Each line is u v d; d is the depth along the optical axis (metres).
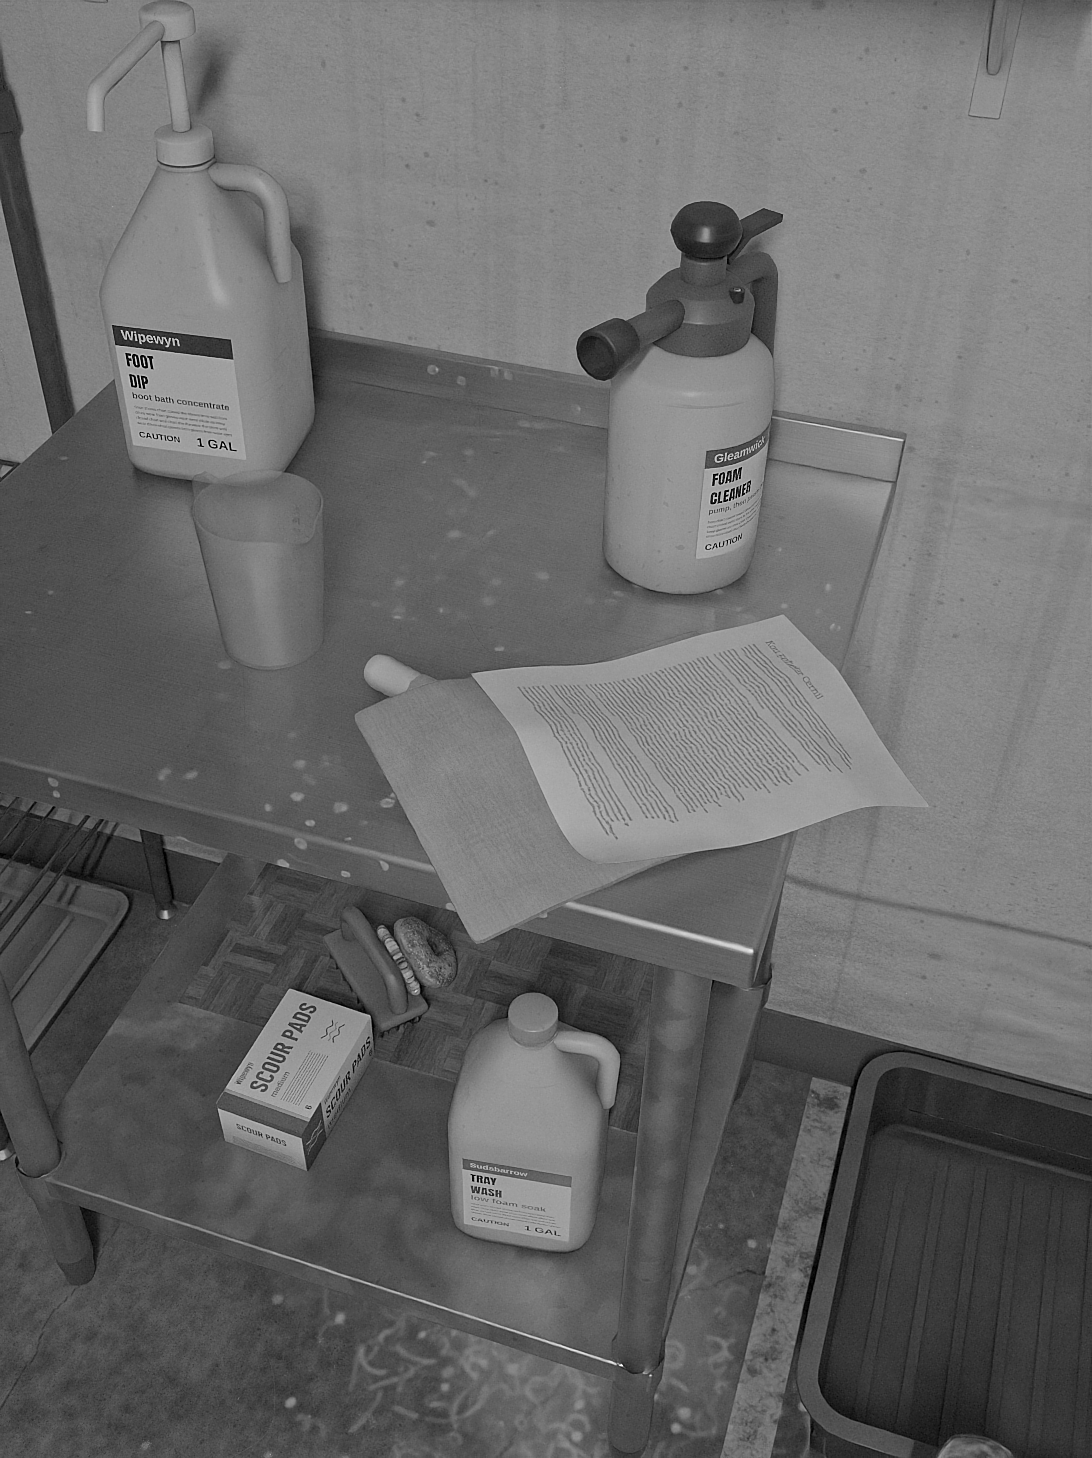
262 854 1.091
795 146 1.272
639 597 1.273
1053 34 1.159
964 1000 1.843
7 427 1.748
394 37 1.321
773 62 1.236
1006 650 1.515
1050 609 1.471
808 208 1.301
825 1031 1.949
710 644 1.221
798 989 1.925
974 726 1.585
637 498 1.226
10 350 1.675
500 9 1.278
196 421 1.340
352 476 1.402
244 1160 1.634
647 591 1.279
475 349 1.490
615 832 1.051
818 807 1.085
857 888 1.783
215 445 1.352
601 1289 1.532
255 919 1.880
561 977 1.821
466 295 1.456
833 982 1.896
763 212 1.195
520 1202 1.501
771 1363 1.721
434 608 1.257
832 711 1.172
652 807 1.069
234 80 1.393
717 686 1.182
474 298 1.456
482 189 1.383
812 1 1.198
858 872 1.766
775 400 1.423
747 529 1.255
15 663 1.196
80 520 1.343
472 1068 1.476
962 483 1.417
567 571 1.298
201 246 1.258
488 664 1.205
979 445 1.388
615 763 1.094
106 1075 1.711
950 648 1.534
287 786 1.099
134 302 1.279
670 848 1.038
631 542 1.256
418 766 1.086
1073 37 1.156
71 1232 1.698
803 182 1.289
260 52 1.368
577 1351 1.485
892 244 1.298
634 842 1.044
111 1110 1.677
